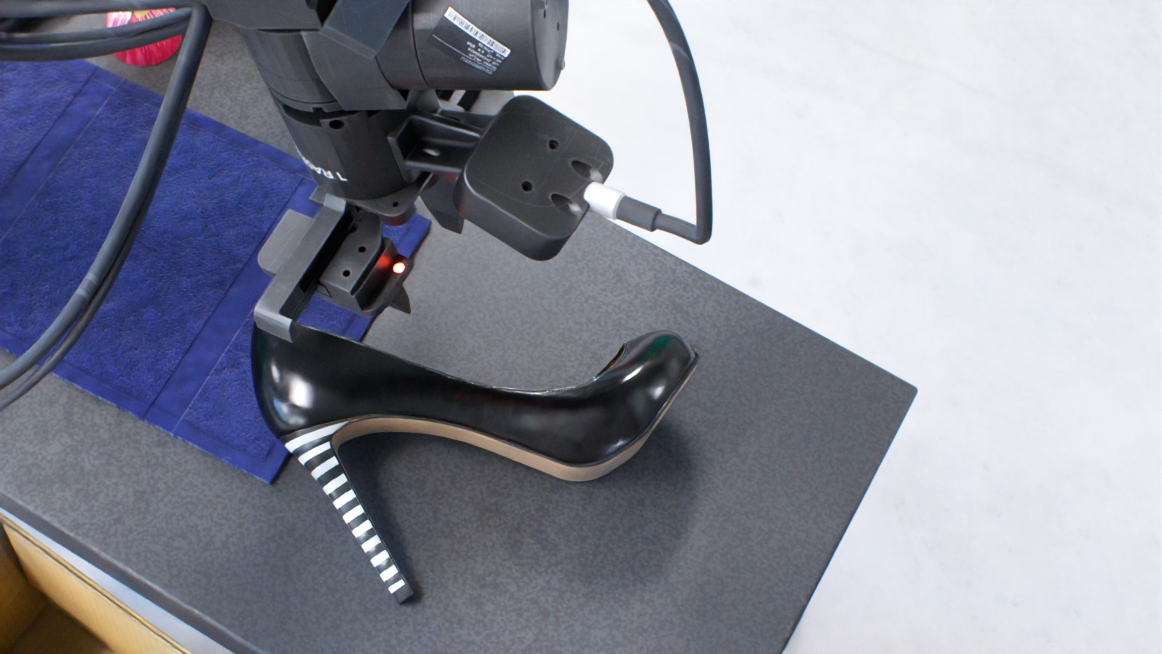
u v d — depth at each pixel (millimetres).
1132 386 1591
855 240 1636
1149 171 1708
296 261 622
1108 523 1524
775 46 1735
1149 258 1659
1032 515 1521
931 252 1638
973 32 1769
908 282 1620
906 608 1470
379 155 600
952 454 1541
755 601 824
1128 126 1732
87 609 1245
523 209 576
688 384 874
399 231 896
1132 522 1526
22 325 853
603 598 819
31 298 860
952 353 1589
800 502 850
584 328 884
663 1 517
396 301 688
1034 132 1716
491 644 804
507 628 808
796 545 839
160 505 820
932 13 1775
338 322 869
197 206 892
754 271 1610
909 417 1555
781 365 884
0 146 899
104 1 515
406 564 818
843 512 850
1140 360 1605
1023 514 1520
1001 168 1691
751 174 1660
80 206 887
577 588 820
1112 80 1757
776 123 1691
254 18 515
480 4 517
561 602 816
